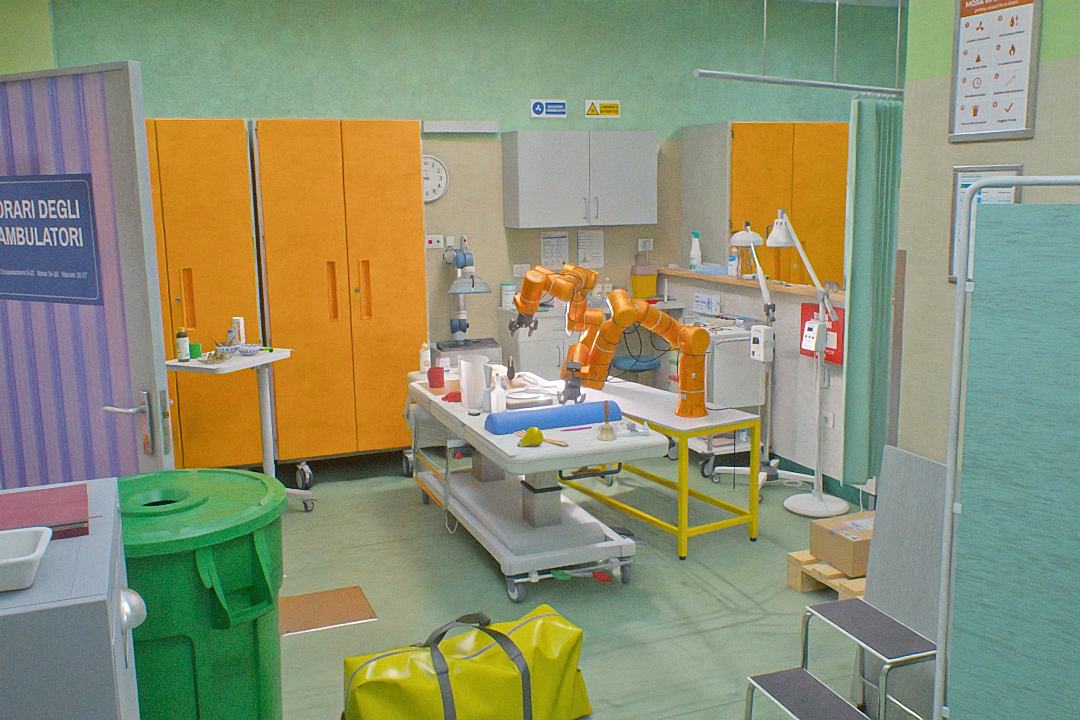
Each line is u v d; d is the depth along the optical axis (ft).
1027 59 8.658
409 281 19.212
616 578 14.570
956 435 7.809
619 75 22.691
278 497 9.374
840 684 11.400
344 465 20.750
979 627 7.904
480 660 10.273
